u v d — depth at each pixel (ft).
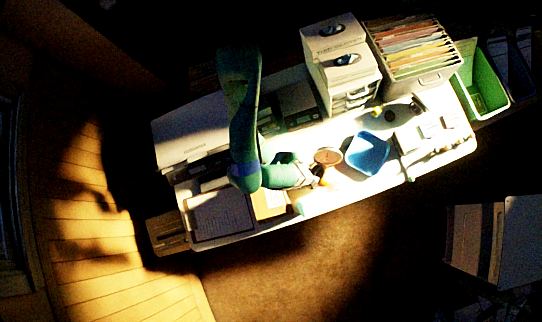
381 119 4.054
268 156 3.980
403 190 6.087
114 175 4.951
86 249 3.514
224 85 2.196
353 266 6.027
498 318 4.139
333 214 6.313
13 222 2.293
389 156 3.949
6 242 2.133
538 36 3.756
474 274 3.801
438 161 3.785
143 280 4.601
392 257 5.884
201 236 4.267
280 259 6.364
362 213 6.191
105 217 4.276
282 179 2.730
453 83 4.111
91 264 3.487
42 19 2.753
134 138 6.119
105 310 3.305
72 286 2.894
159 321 4.441
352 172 4.017
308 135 4.224
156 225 5.169
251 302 6.307
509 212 3.011
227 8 7.828
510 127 5.670
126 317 3.675
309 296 6.091
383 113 4.062
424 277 5.632
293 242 6.375
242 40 5.546
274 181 2.668
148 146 6.676
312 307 6.029
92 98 4.809
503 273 2.869
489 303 4.622
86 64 4.349
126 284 4.092
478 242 3.869
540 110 5.457
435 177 5.973
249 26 5.898
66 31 3.319
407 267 5.768
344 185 4.010
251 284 6.383
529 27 3.400
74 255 3.204
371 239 6.054
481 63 3.950
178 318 5.079
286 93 4.262
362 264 5.995
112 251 4.116
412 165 3.860
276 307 6.180
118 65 4.874
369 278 5.905
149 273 4.879
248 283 6.400
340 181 4.030
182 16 6.743
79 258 3.283
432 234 5.774
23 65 2.899
